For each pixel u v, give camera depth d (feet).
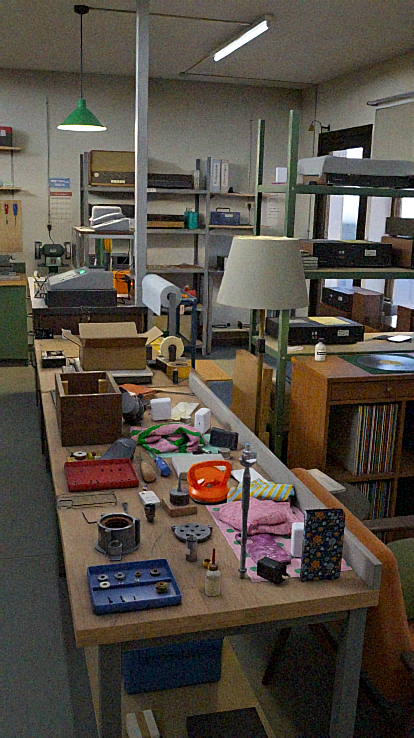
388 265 11.286
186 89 22.427
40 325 12.721
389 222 11.745
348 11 13.514
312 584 4.723
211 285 22.892
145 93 12.216
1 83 20.912
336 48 16.902
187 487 6.252
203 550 5.141
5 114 21.159
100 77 21.634
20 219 21.967
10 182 21.285
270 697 7.370
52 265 21.676
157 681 6.715
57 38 16.679
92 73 21.519
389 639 5.296
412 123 16.924
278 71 20.289
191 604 4.448
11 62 19.906
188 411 8.394
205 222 23.670
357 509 8.043
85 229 13.274
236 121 23.114
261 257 8.765
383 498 10.137
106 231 12.820
